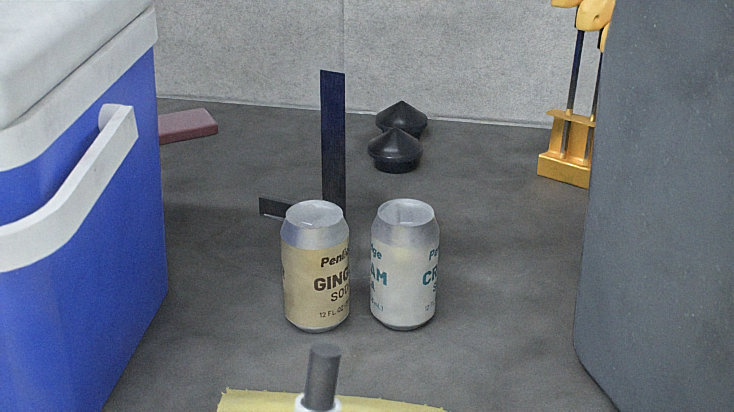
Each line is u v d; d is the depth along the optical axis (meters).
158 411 0.778
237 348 0.855
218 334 0.874
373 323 0.892
